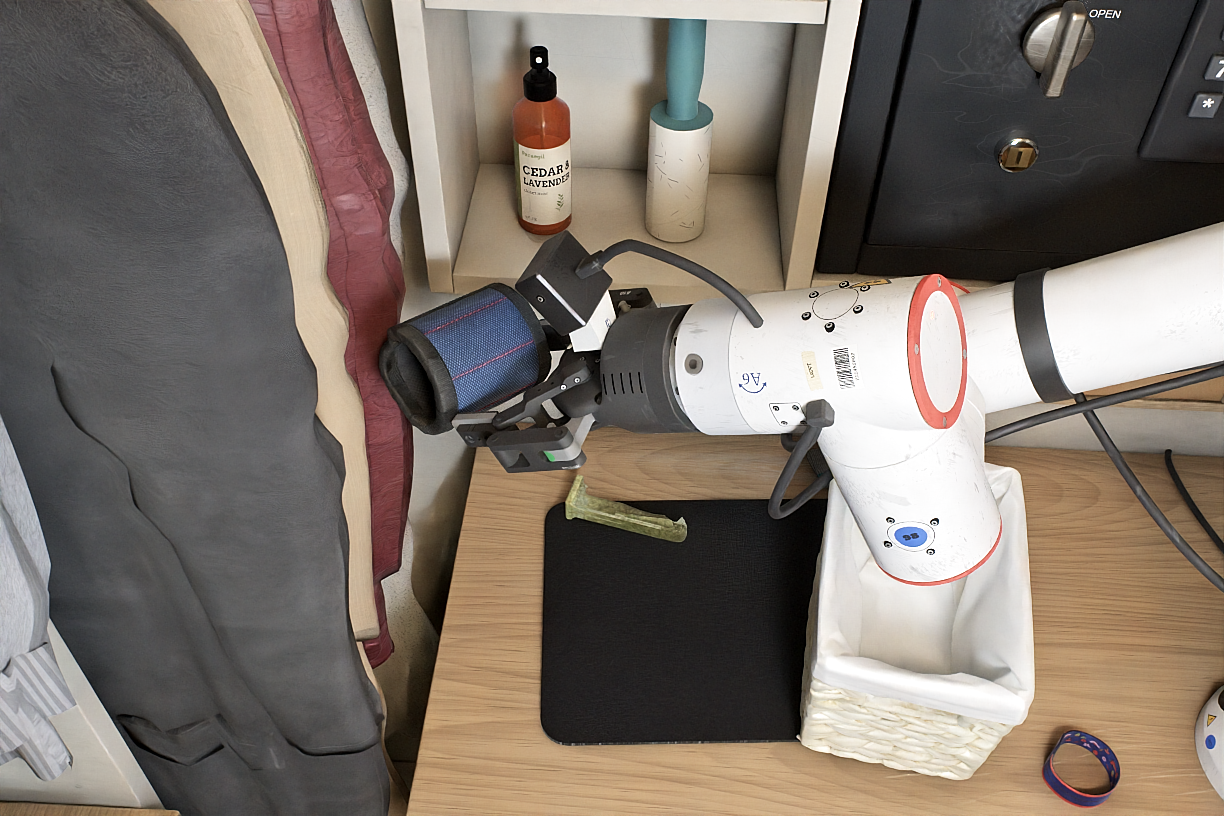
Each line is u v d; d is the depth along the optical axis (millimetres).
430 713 945
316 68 670
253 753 879
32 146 492
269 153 602
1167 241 631
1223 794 901
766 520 1092
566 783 903
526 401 677
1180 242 624
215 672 803
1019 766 920
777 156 943
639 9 699
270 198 624
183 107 489
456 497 1287
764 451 1163
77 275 545
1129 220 788
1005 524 918
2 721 458
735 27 864
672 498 1116
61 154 494
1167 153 737
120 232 525
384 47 891
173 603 751
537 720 942
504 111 926
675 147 823
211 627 764
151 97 481
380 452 905
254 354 599
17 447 643
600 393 660
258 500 666
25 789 854
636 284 851
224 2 543
